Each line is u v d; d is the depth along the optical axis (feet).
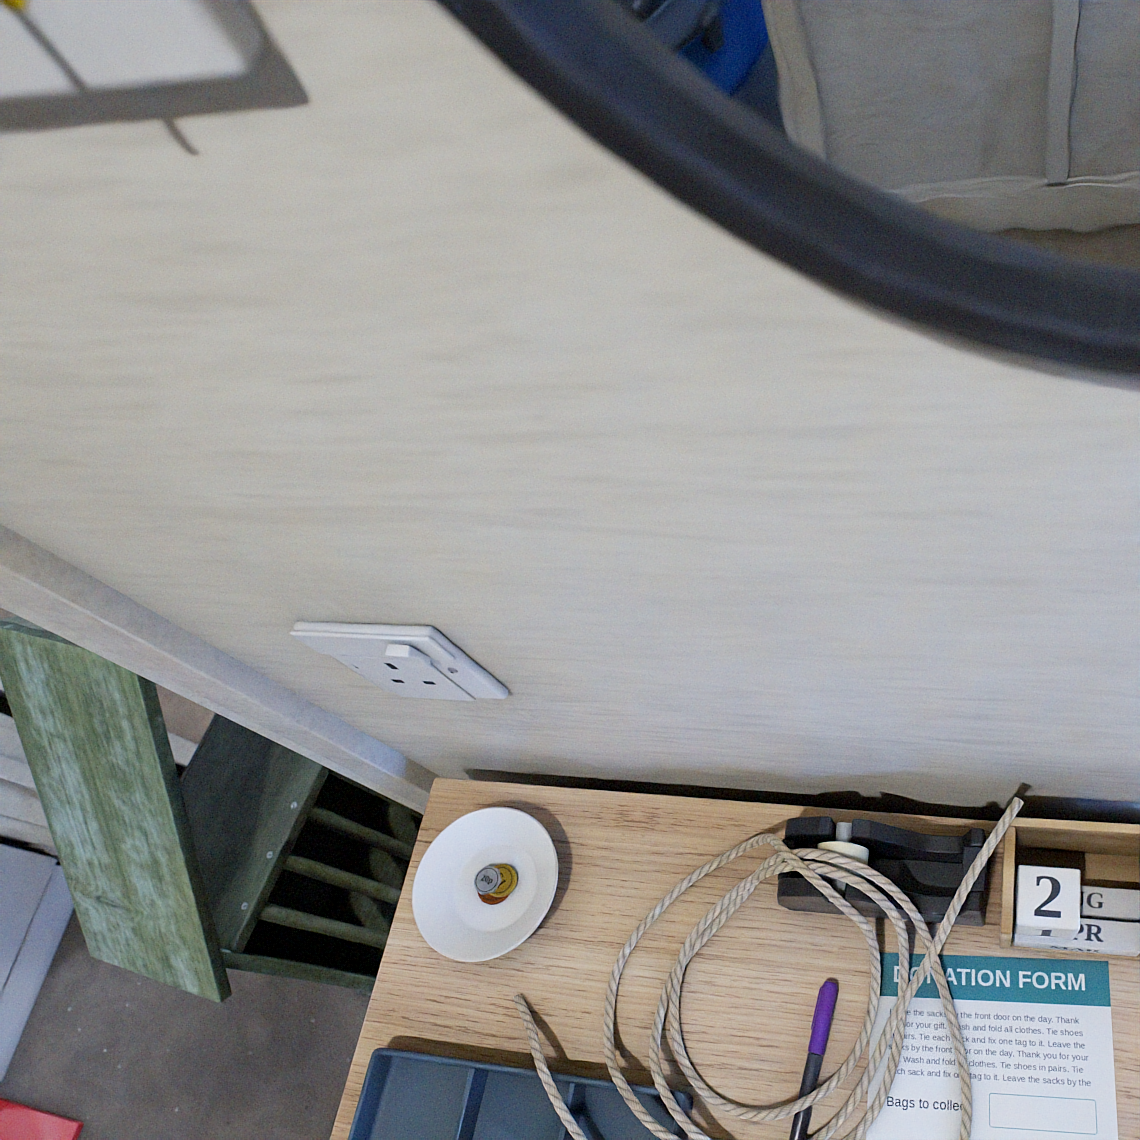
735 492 1.099
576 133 0.687
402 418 1.045
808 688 1.638
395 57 0.650
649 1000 2.014
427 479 1.158
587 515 1.190
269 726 2.095
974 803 2.165
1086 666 1.414
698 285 0.809
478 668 1.725
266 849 3.481
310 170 0.748
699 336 0.866
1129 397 0.870
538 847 2.136
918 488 1.045
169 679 1.862
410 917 2.183
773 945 2.013
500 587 1.418
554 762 2.300
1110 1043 1.827
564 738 2.102
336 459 1.142
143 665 1.799
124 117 0.723
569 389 0.961
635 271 0.803
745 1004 1.976
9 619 2.944
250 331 0.940
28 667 2.903
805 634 1.435
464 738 2.205
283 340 0.946
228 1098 4.834
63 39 0.619
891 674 1.535
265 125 0.714
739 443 1.010
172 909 3.161
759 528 1.166
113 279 0.894
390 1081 2.031
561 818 2.213
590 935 2.092
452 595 1.467
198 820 3.581
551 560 1.316
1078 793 1.995
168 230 0.827
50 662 2.859
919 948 1.959
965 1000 1.903
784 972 1.988
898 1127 1.835
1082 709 1.569
